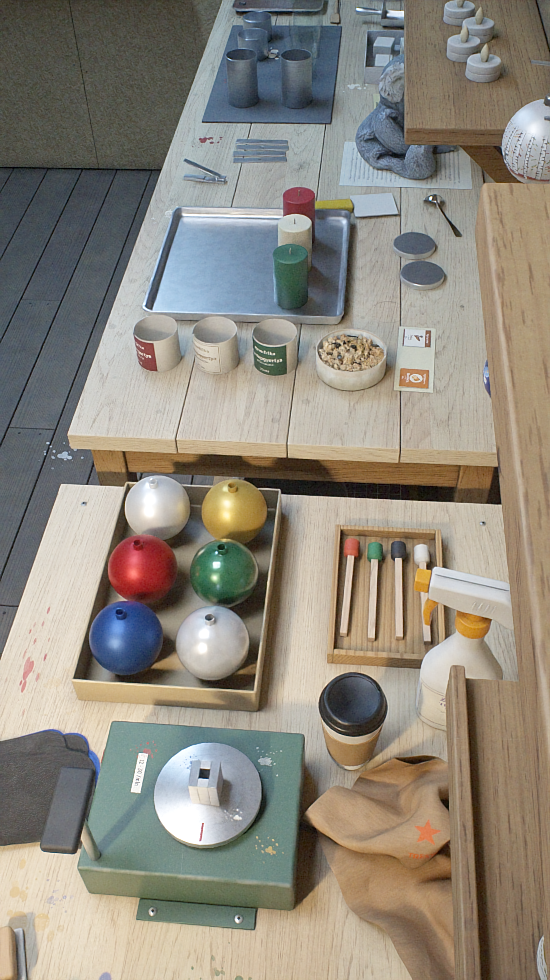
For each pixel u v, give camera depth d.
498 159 1.080
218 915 0.858
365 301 1.445
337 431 1.246
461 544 1.157
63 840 0.729
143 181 3.538
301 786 0.891
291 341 1.295
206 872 0.827
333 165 1.744
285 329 1.339
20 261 3.184
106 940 0.849
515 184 0.306
